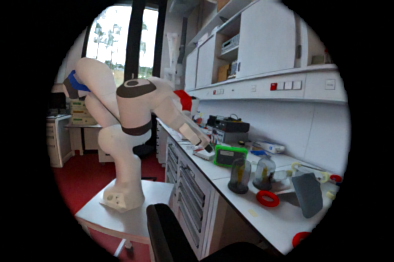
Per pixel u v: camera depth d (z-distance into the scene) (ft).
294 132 3.165
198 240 2.659
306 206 1.184
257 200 1.491
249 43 3.664
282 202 1.480
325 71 2.016
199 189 2.479
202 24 9.167
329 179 2.034
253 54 3.547
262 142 3.588
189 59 8.468
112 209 1.784
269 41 3.032
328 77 1.975
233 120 4.133
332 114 2.360
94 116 1.792
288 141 3.311
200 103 8.425
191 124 0.969
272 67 3.010
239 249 1.860
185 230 3.546
